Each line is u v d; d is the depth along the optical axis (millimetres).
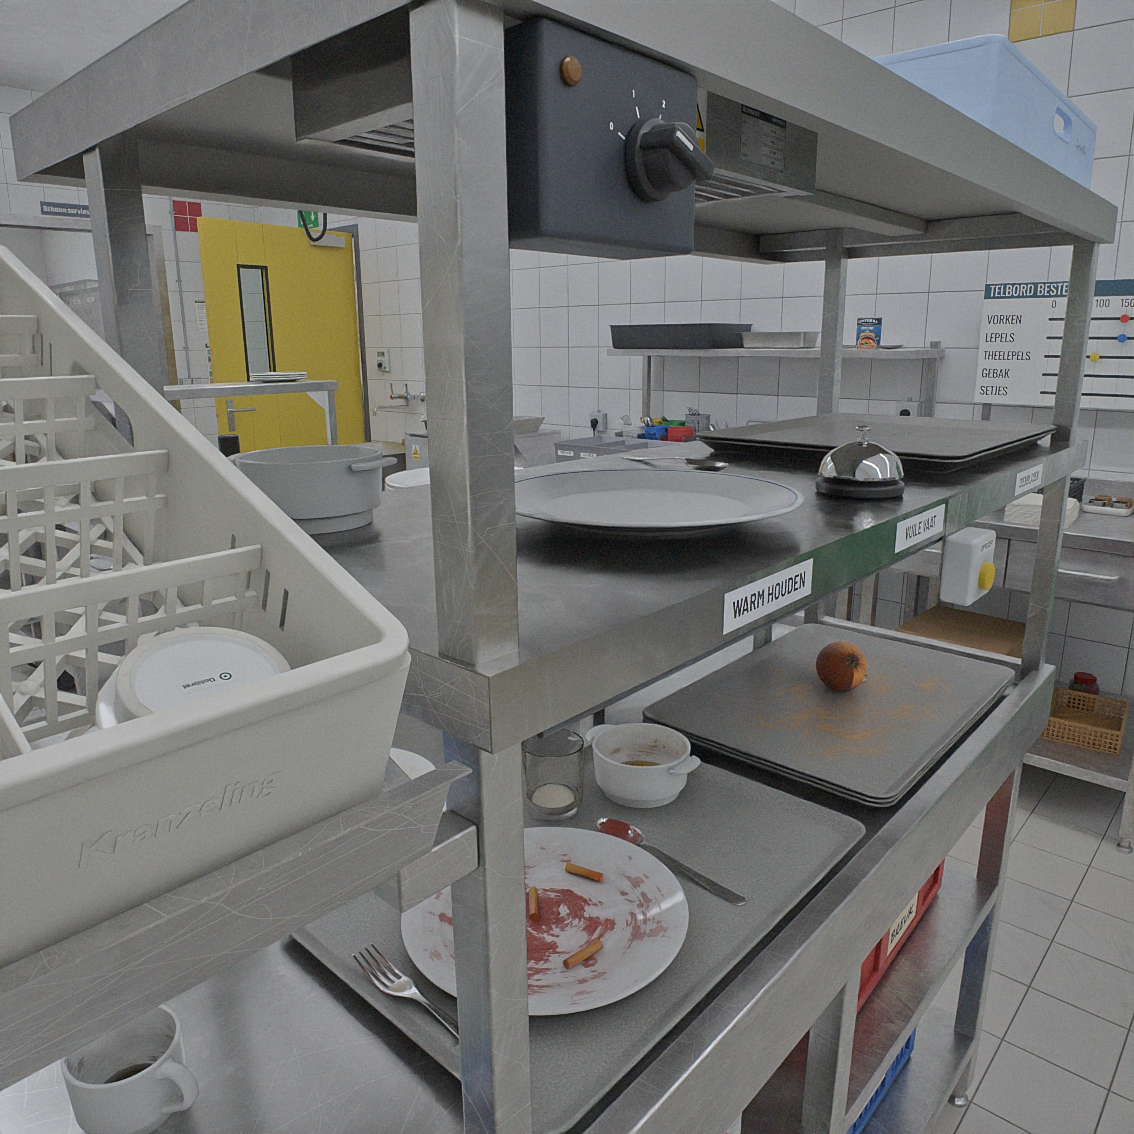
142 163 760
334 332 5329
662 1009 696
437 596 412
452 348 371
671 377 3922
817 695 1285
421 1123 599
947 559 835
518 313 4499
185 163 788
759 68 471
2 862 234
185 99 479
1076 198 1015
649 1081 604
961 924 1345
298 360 5145
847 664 1258
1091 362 2663
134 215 611
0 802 222
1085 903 2147
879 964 1204
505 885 444
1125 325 2582
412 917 782
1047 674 1336
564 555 607
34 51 4290
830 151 846
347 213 910
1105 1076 1629
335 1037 676
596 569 569
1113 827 2483
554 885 847
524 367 4545
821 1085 967
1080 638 2963
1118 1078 1624
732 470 994
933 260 3053
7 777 222
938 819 989
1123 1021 1764
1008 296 2789
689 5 417
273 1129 594
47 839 241
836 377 1495
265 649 342
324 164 889
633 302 3985
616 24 381
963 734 1191
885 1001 1189
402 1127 596
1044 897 2175
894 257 3144
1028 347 2778
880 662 1413
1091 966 1927
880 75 581
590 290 4144
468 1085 483
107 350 470
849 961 834
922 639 1499
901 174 963
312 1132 592
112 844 261
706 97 584
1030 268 2847
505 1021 463
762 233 1506
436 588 412
